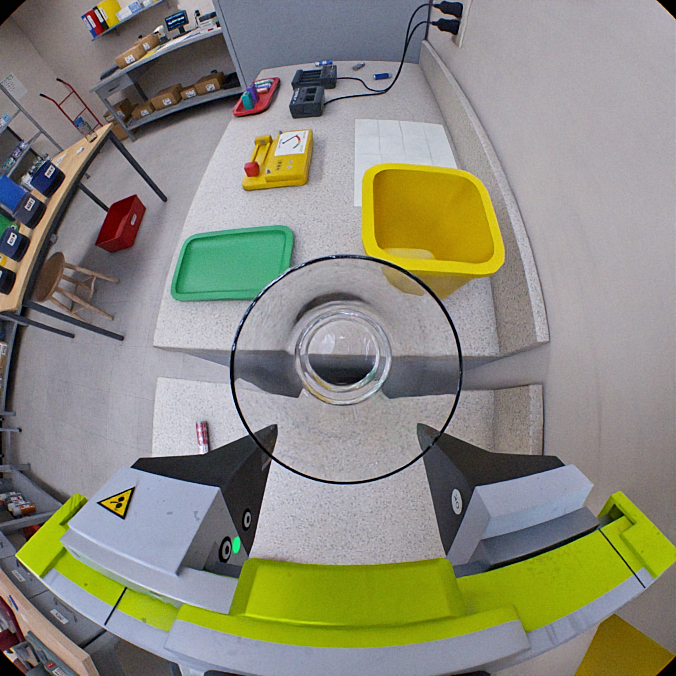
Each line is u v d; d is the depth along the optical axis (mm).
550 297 221
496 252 184
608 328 144
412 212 262
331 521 274
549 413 214
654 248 93
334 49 493
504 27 159
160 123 1997
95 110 1746
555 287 212
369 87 453
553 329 217
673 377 82
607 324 145
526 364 265
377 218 265
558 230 197
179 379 328
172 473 65
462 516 63
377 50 490
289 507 281
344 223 348
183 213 1540
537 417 215
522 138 221
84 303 1150
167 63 1539
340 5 354
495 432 283
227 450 86
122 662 395
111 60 1223
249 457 84
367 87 443
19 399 1287
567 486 50
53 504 884
